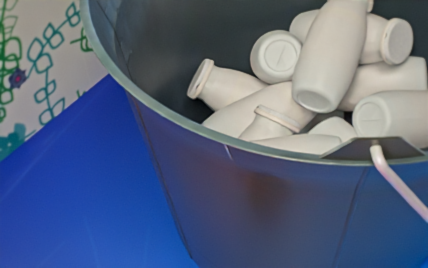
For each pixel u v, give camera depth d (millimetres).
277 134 539
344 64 547
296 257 496
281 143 494
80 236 637
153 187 673
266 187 430
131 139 715
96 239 634
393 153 375
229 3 645
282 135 541
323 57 545
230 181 442
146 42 581
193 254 599
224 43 665
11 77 660
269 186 428
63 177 683
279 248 491
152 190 671
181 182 491
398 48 590
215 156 425
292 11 667
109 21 505
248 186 437
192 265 615
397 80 611
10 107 676
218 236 517
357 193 419
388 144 370
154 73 601
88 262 618
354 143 369
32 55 670
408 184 420
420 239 505
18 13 633
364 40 570
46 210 657
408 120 525
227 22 655
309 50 554
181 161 463
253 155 398
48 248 629
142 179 680
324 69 542
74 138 717
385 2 640
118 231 640
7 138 691
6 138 690
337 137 496
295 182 417
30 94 691
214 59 667
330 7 571
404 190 377
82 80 749
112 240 633
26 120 703
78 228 643
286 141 495
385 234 472
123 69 515
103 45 454
